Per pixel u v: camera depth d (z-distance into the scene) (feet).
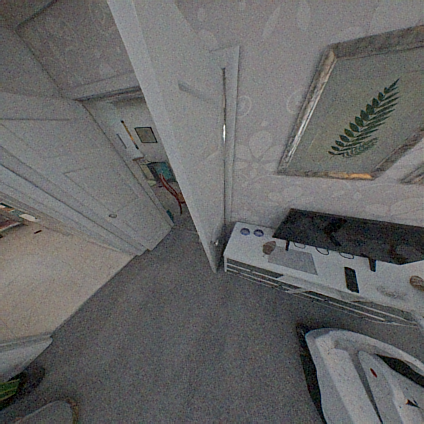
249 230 3.385
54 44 1.859
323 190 2.262
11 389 2.489
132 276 4.715
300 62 1.277
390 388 1.735
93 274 4.847
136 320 3.624
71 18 1.579
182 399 2.540
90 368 2.928
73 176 2.687
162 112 0.721
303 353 2.967
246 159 2.281
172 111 0.761
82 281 4.639
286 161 2.018
